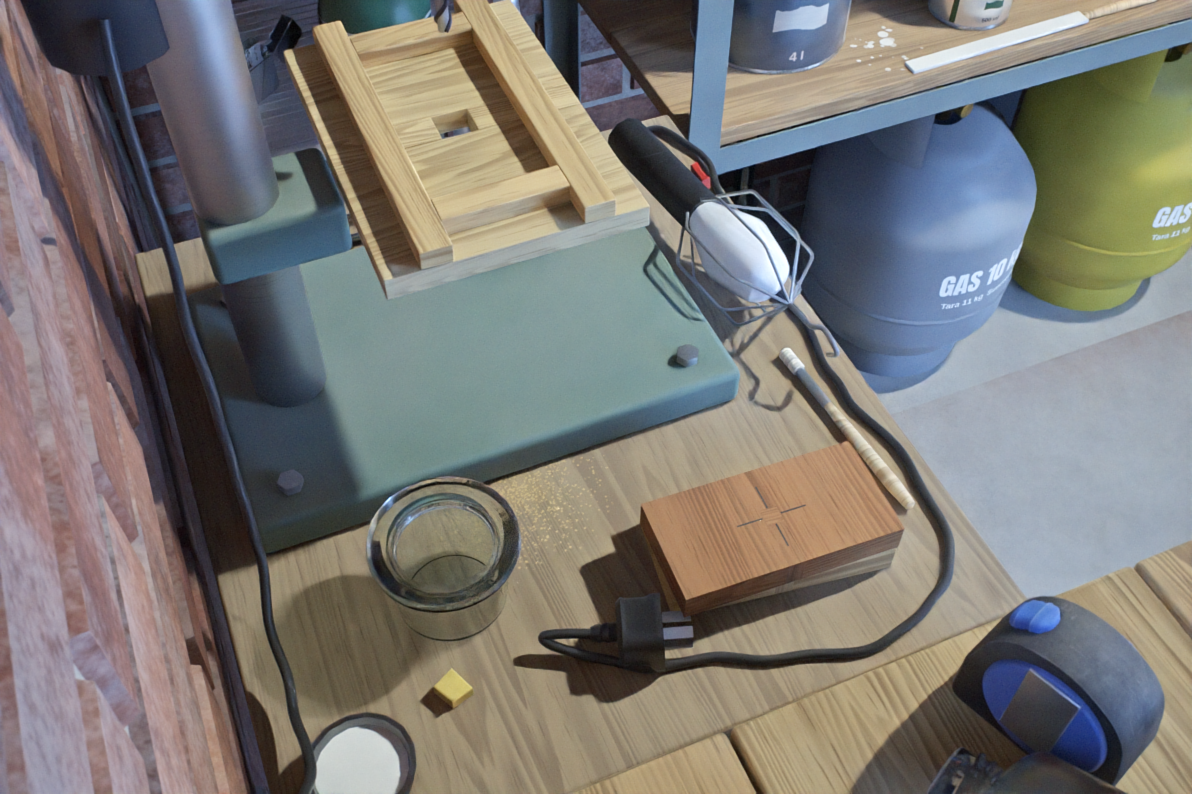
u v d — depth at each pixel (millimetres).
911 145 1504
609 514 770
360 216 652
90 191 851
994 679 481
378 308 844
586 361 813
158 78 598
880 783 492
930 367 1802
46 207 607
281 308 723
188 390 836
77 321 574
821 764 497
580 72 1519
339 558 748
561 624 719
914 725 508
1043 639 461
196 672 605
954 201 1529
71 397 490
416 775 659
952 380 1793
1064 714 457
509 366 810
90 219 786
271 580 738
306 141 1074
